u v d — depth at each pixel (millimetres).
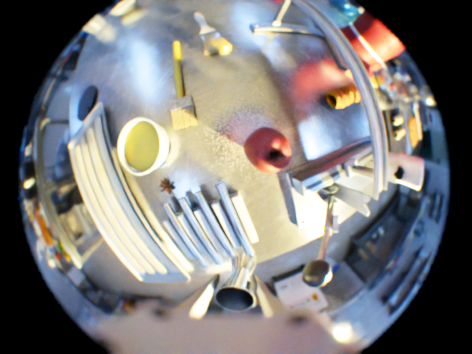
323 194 240
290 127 214
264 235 264
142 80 171
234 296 121
